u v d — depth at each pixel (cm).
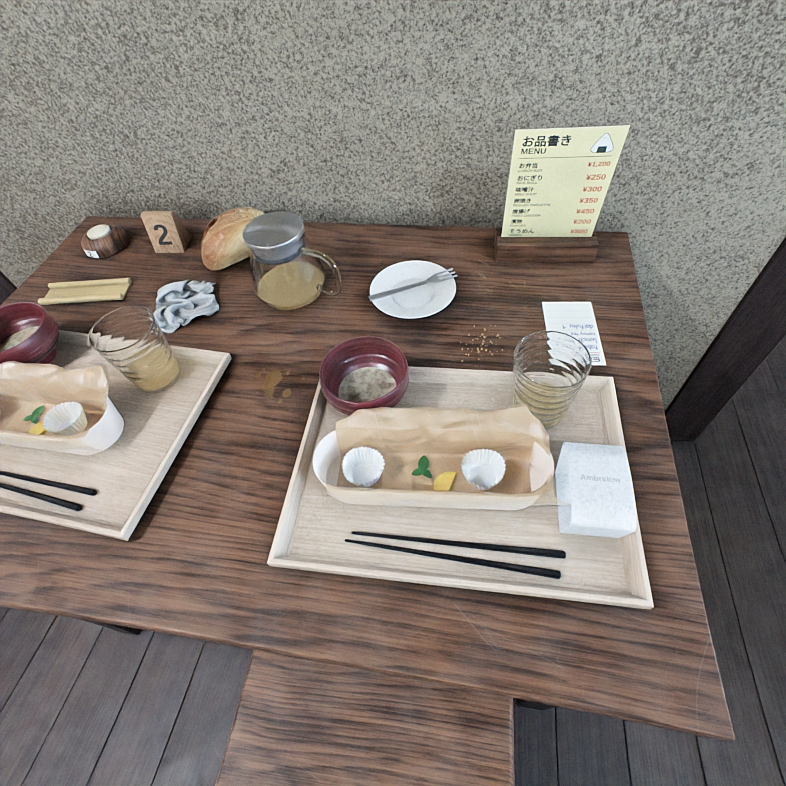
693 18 61.9
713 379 113.2
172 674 109.9
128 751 102.0
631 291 74.7
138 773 99.7
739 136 71.7
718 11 61.1
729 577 113.0
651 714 42.5
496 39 66.7
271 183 90.9
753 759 93.7
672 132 72.5
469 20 65.5
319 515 55.6
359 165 85.1
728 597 110.4
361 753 64.7
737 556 115.7
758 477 127.2
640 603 45.9
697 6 61.0
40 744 104.3
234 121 82.3
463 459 54.9
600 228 87.2
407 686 68.9
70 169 96.1
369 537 53.6
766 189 77.1
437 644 47.1
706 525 120.6
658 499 54.2
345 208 92.8
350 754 64.8
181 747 101.5
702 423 127.3
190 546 55.2
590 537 51.6
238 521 56.6
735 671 102.0
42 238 113.1
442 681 45.3
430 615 48.7
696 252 87.9
